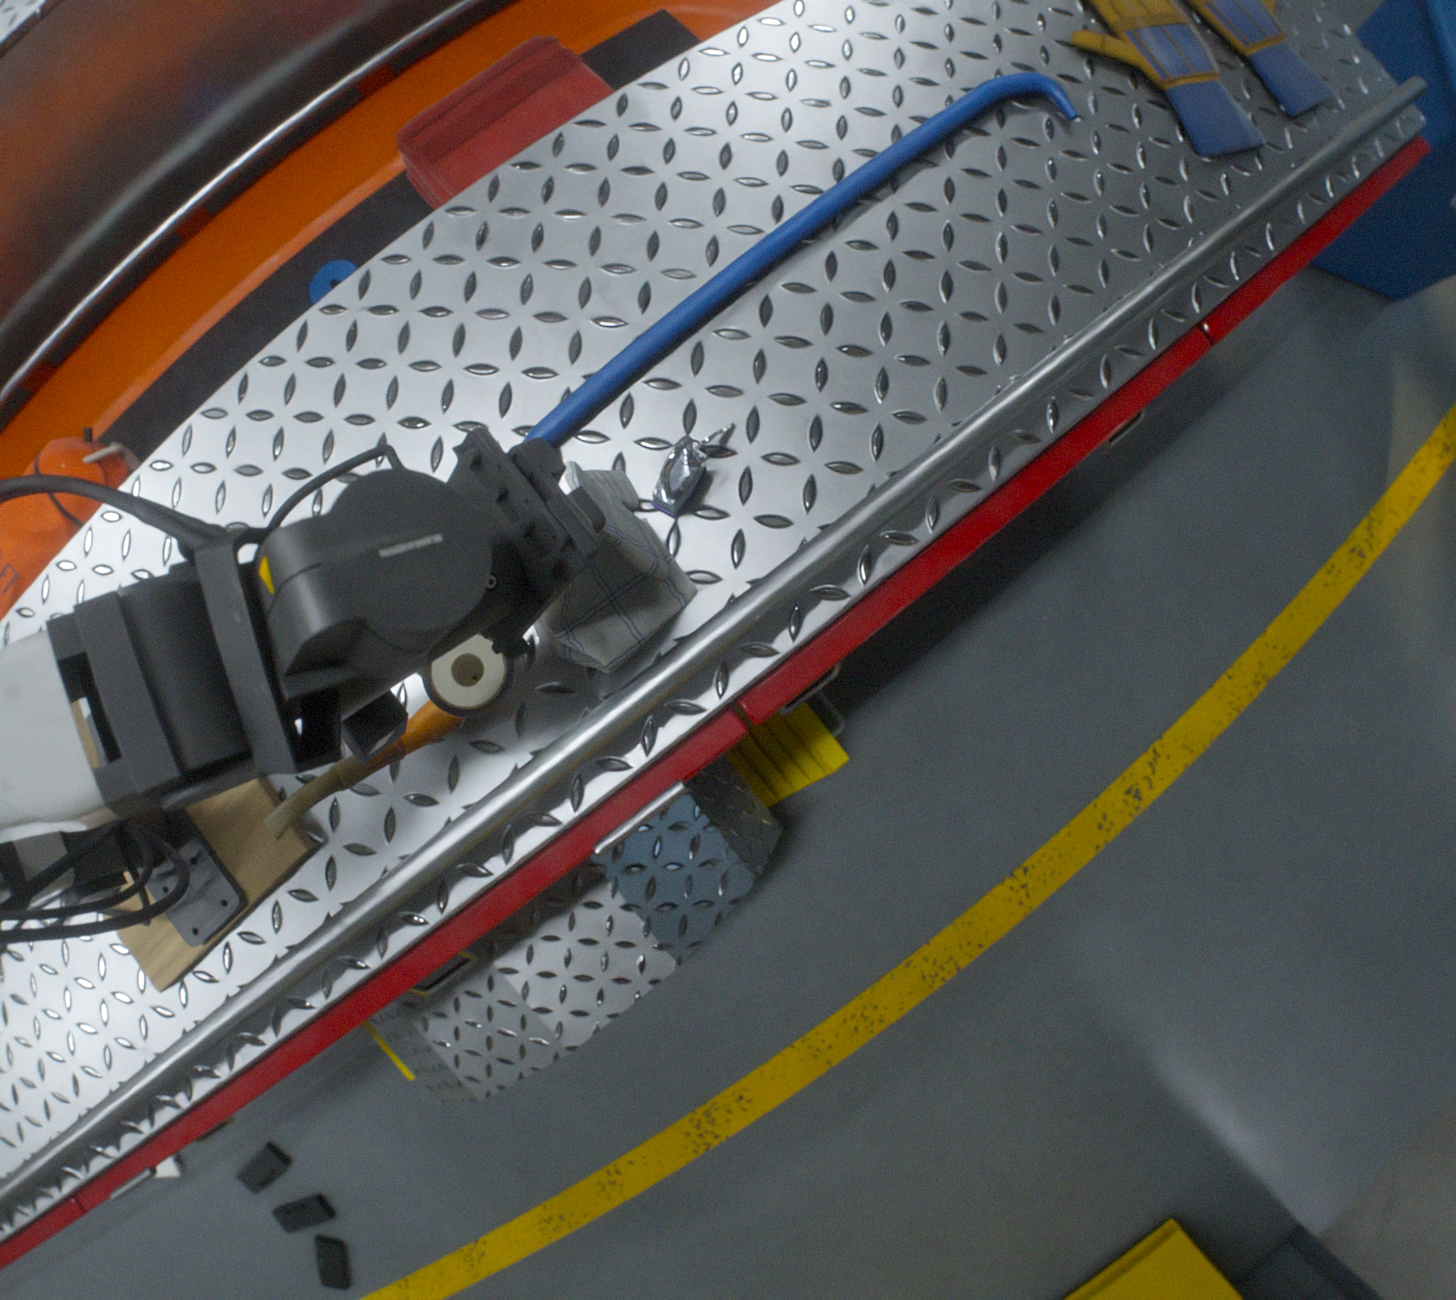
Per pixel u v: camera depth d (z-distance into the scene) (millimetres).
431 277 557
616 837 548
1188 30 548
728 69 563
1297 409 1580
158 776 222
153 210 987
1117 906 1543
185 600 248
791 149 559
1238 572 1567
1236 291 569
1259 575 1566
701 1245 1519
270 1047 537
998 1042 1534
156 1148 544
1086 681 1560
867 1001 1538
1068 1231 1513
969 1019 1536
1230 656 1560
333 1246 1496
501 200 559
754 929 1546
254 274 1144
